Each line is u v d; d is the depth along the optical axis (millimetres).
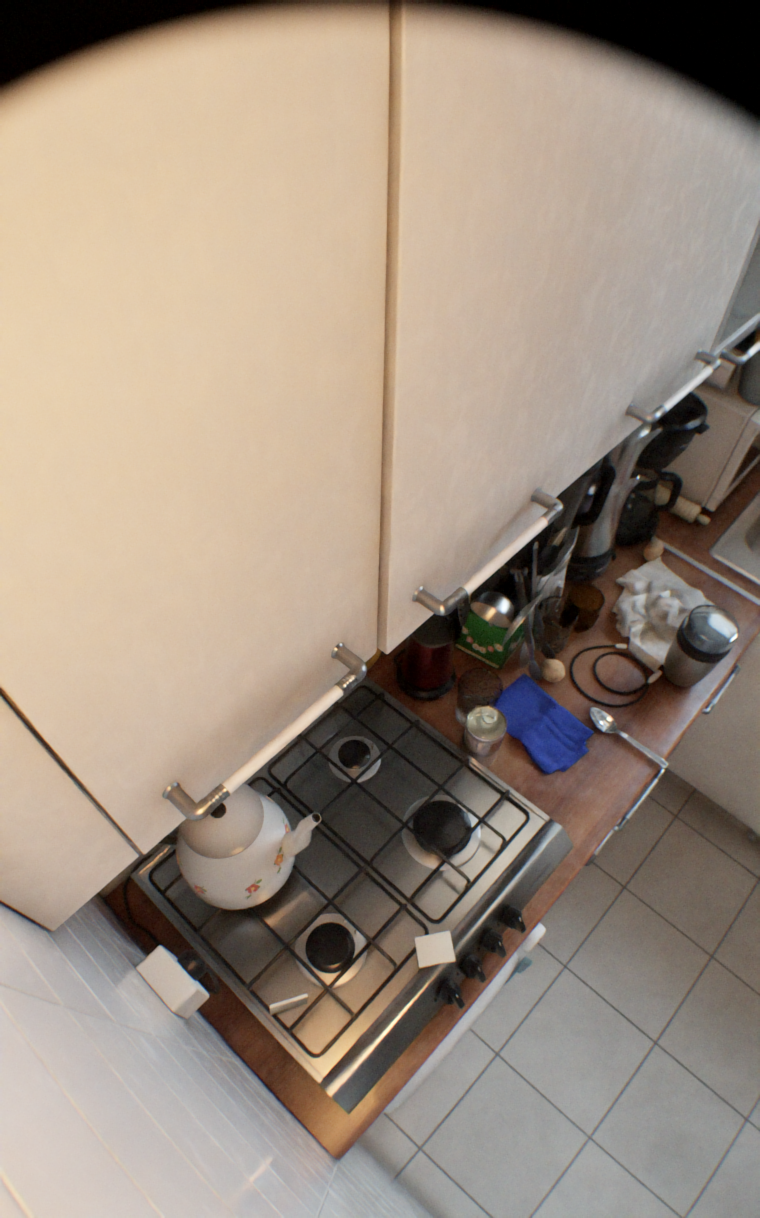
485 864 1082
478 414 495
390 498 480
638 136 408
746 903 1974
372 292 342
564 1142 1659
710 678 1322
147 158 213
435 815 1103
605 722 1269
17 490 264
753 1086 1705
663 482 1587
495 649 1288
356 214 299
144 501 320
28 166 186
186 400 300
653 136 429
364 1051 934
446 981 989
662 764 1208
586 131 367
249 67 212
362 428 413
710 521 1562
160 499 327
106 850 500
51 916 496
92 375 257
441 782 1160
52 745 378
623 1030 1800
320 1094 952
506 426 540
